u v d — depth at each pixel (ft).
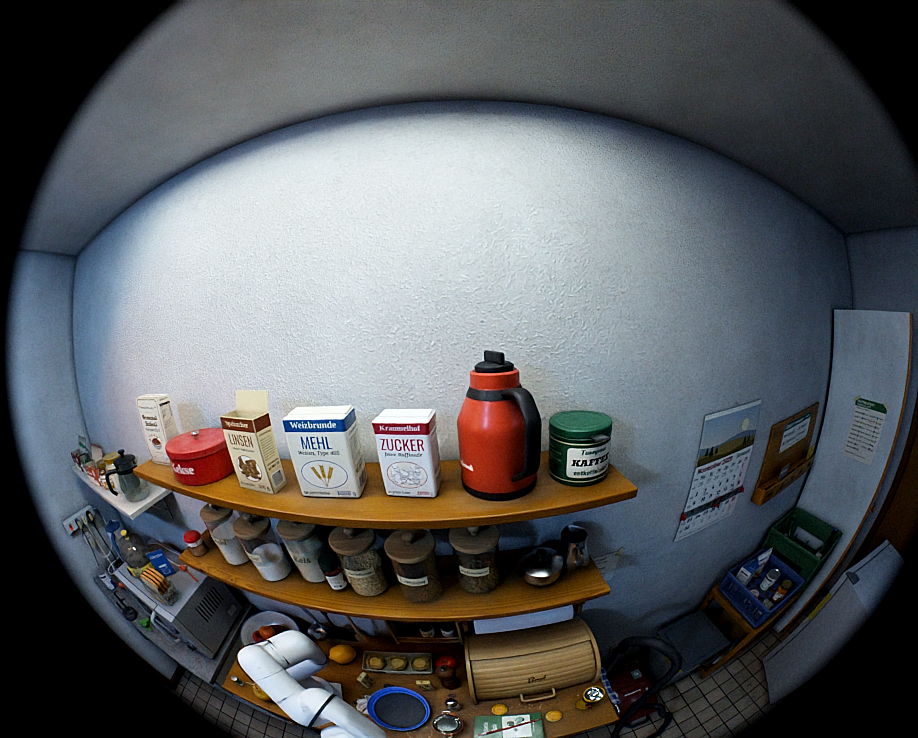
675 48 0.784
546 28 0.878
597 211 1.805
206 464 1.207
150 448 1.176
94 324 1.310
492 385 1.371
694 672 1.623
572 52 1.068
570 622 1.889
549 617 1.653
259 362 1.676
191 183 1.421
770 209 1.987
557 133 1.721
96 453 1.065
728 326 2.010
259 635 1.333
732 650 1.310
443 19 0.807
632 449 2.005
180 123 0.818
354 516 1.187
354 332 1.731
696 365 2.001
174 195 1.400
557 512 1.258
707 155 1.853
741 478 2.221
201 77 0.552
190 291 1.546
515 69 1.287
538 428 1.199
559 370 1.880
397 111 1.593
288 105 1.257
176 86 0.465
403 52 1.050
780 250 2.040
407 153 1.643
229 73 0.676
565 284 1.831
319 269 1.667
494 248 1.766
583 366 1.895
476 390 1.404
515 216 1.758
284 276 1.643
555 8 0.701
